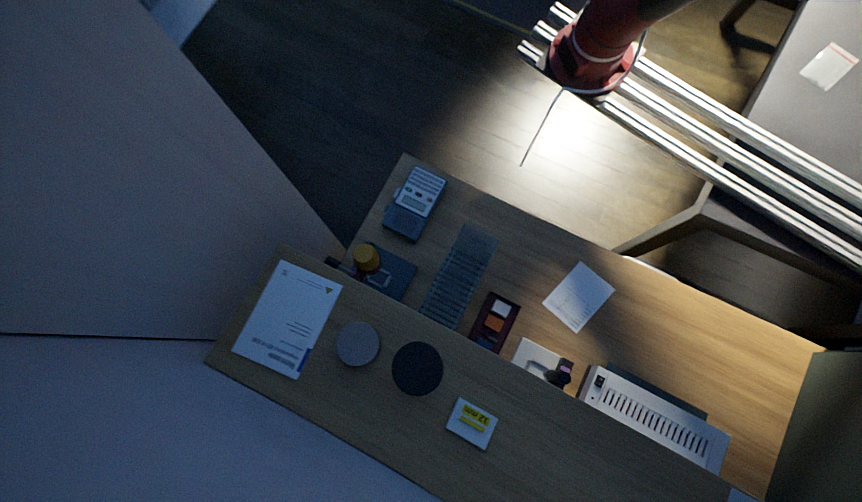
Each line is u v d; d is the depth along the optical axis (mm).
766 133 1188
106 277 535
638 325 1143
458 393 672
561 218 1992
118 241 524
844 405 990
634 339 1135
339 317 698
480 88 2133
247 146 655
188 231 626
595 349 1131
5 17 339
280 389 676
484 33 2194
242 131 629
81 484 302
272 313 698
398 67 2162
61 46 378
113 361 528
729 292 1916
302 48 2187
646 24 983
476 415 650
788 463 1044
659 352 1129
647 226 1979
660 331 1139
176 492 340
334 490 481
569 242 1190
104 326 573
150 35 441
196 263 680
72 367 463
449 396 671
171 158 534
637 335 1137
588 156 2053
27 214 418
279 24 2215
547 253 1184
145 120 478
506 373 677
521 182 2031
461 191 1225
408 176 1199
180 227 607
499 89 2131
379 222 1208
